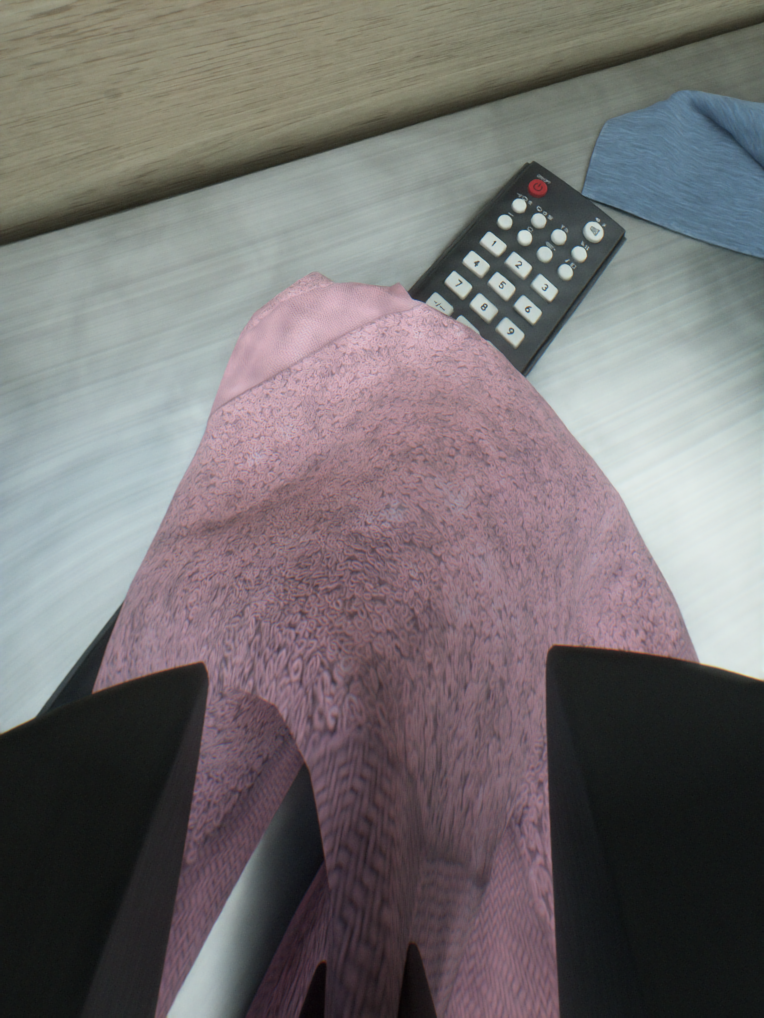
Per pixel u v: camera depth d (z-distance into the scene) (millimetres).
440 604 114
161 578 148
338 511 134
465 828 113
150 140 251
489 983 168
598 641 185
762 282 267
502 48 296
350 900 90
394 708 99
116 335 236
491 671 121
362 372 197
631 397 235
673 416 232
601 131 307
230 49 228
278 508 148
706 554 207
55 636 189
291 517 139
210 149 271
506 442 164
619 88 327
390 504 131
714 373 242
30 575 195
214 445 185
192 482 176
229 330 241
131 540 199
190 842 152
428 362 196
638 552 192
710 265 270
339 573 113
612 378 239
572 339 247
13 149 225
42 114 218
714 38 353
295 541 127
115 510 203
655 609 189
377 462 148
